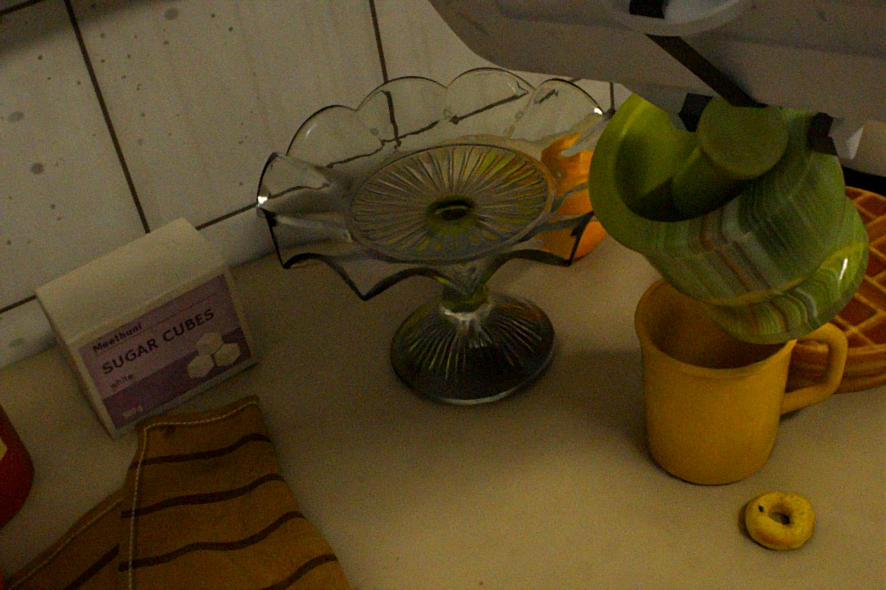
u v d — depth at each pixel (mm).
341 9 701
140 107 666
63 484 608
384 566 533
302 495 579
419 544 541
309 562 524
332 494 577
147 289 608
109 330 592
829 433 560
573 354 640
